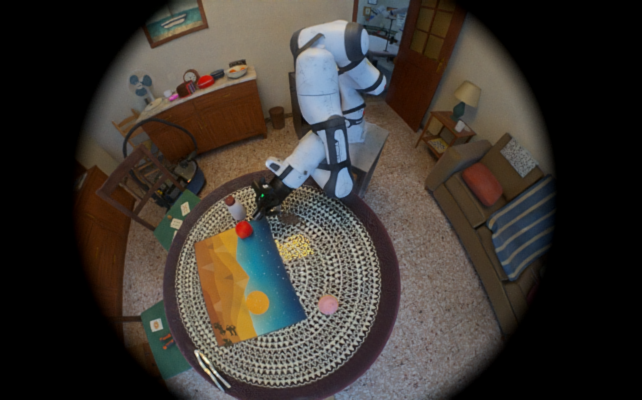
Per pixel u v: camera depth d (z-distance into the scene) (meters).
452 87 1.445
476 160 1.228
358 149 0.848
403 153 1.894
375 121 2.227
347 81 0.618
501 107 1.001
